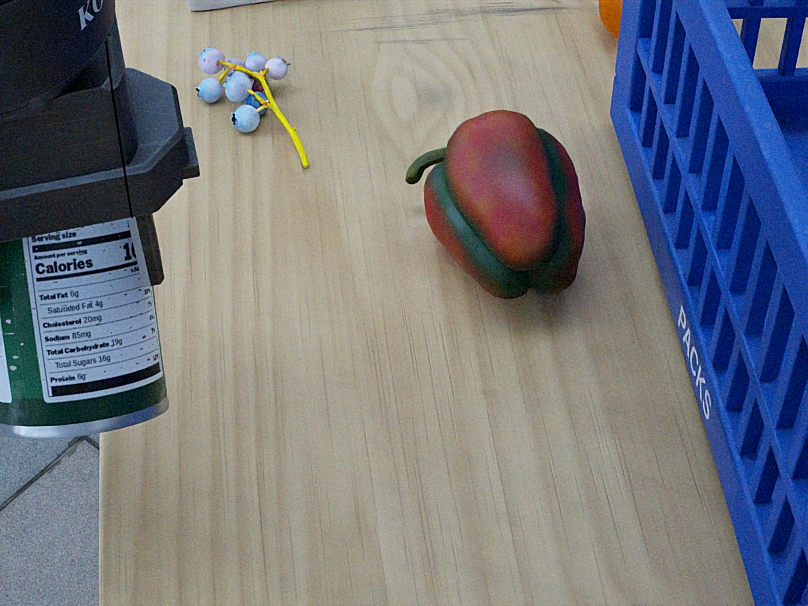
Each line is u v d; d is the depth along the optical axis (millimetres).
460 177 721
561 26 911
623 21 788
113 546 646
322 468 678
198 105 856
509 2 928
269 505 663
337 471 677
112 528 653
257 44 896
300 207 797
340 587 634
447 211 734
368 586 634
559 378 716
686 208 706
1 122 487
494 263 719
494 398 707
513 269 711
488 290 732
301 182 810
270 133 838
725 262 650
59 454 1666
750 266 628
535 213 703
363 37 901
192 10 919
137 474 674
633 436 692
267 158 824
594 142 835
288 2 926
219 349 727
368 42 898
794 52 810
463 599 630
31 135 499
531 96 863
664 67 716
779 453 578
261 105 841
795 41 805
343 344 730
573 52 893
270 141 834
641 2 747
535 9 923
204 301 749
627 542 651
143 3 927
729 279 635
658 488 671
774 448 584
